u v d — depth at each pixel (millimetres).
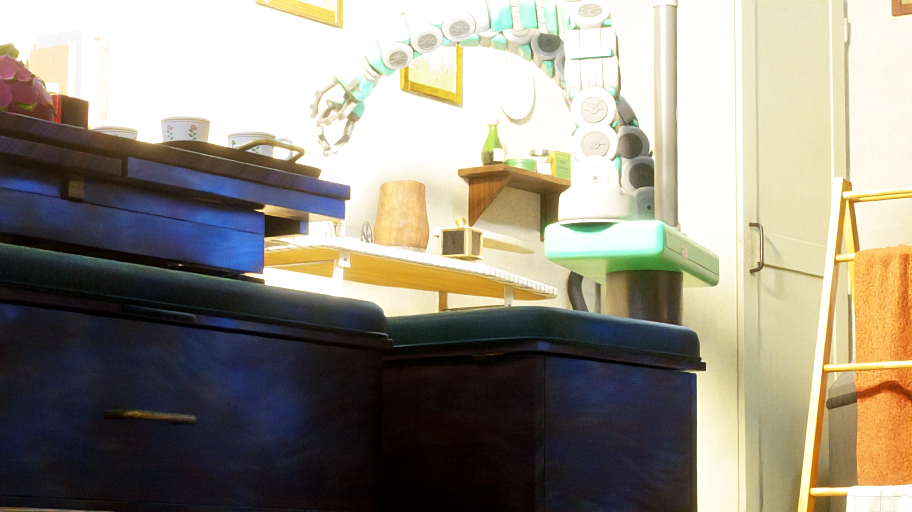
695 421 3027
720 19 7005
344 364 2736
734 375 6845
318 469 2686
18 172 2722
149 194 2889
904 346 5043
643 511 2930
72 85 5303
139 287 2464
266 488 2615
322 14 6204
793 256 7109
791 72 7201
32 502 2342
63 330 2392
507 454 2808
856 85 7481
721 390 6863
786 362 7045
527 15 5589
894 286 5059
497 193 6634
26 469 2339
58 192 2770
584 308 6990
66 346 2394
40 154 2698
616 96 5382
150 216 2887
